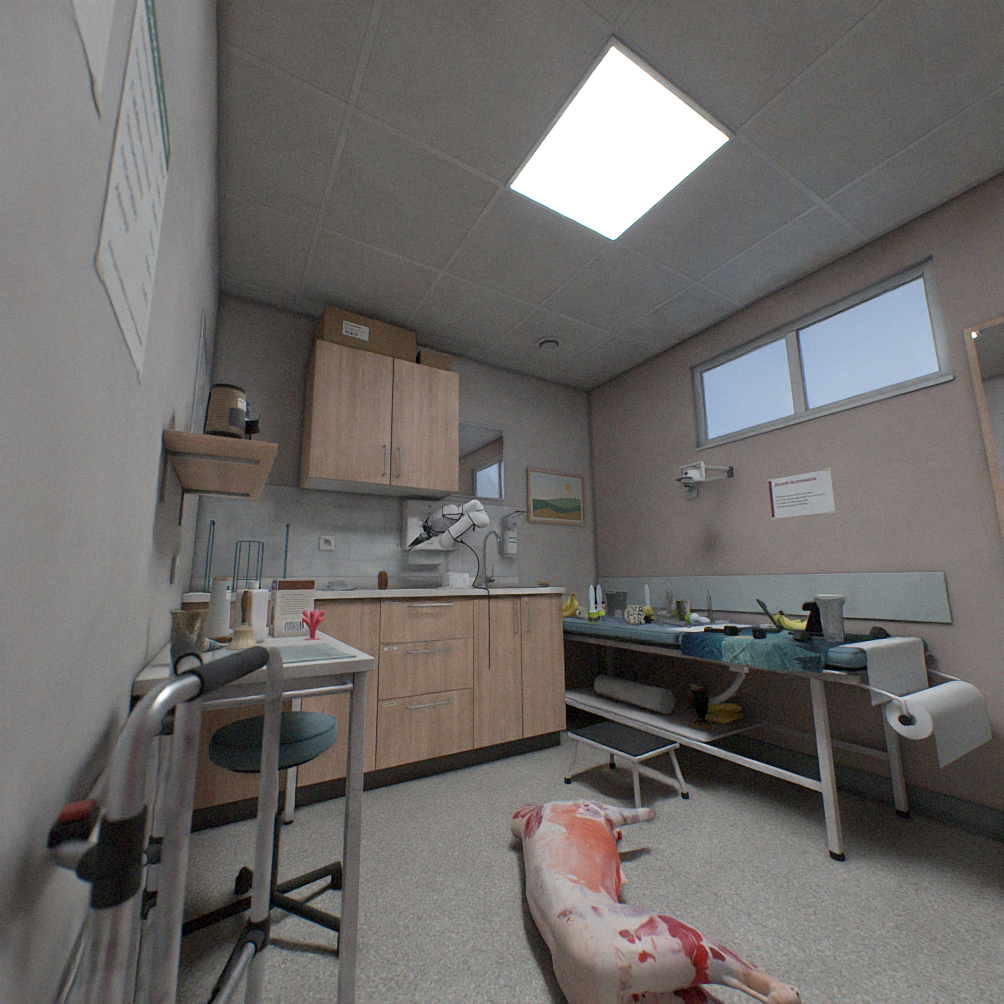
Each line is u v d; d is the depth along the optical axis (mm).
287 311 2649
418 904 1350
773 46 1361
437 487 2622
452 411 2745
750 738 2447
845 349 2258
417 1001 1037
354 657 1103
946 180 1825
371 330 2576
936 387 1908
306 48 1355
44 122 321
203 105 1154
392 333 2644
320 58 1381
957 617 1801
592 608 2616
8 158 279
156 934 489
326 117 1556
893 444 2018
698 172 1779
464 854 1596
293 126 1586
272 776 719
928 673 1862
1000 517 1710
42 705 415
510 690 2472
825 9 1274
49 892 482
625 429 3412
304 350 2666
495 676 2439
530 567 3255
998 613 1707
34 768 409
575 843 1349
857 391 2200
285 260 2243
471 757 2368
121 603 709
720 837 1687
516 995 1050
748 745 2449
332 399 2387
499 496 3193
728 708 2280
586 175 1770
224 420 1113
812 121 1585
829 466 2227
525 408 3440
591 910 1067
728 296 2560
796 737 2262
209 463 1155
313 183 1813
